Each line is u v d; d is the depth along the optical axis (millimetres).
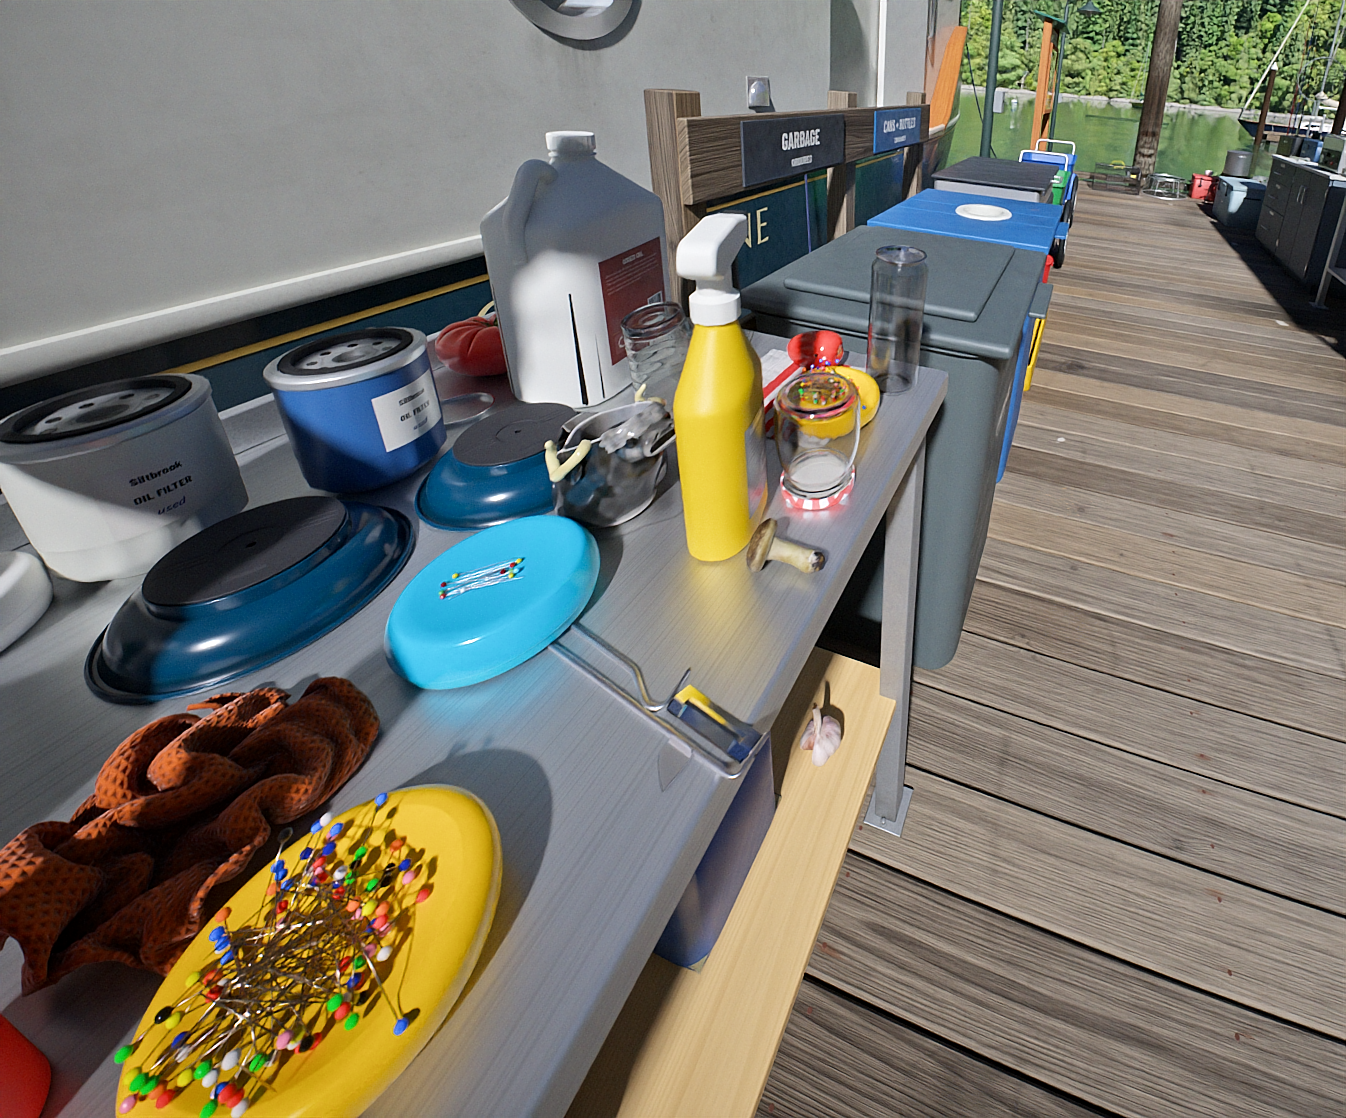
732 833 560
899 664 787
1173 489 1764
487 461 424
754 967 544
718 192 914
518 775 268
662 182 859
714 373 371
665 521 433
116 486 318
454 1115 172
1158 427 2094
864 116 1442
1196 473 1850
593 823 253
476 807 233
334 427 397
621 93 1256
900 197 3278
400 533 390
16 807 227
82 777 242
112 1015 179
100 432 310
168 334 634
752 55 1707
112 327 593
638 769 276
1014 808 936
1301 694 1157
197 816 233
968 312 907
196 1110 150
